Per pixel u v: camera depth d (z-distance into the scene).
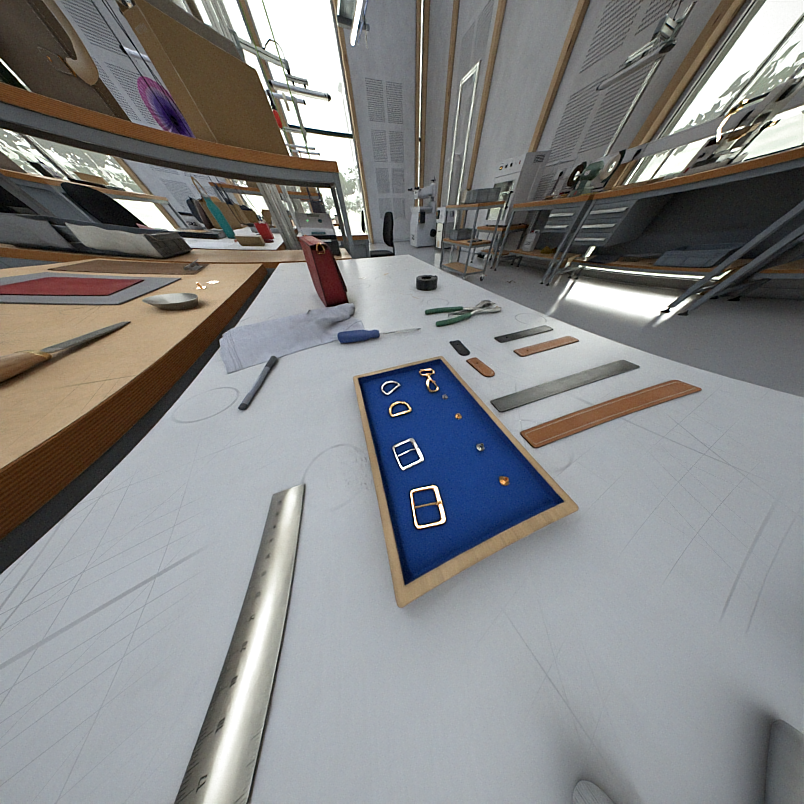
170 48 0.728
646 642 0.126
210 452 0.218
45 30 0.727
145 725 0.116
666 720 0.113
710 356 1.521
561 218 2.667
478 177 4.649
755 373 1.374
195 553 0.157
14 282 0.584
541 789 0.101
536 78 3.393
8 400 0.284
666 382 0.278
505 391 0.277
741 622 0.135
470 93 4.508
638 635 0.127
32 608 0.149
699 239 2.223
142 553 0.160
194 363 0.425
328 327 0.434
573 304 2.401
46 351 0.348
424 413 0.241
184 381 0.392
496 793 0.100
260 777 0.105
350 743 0.106
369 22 5.117
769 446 0.214
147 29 0.713
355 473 0.194
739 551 0.156
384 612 0.129
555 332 0.401
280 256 1.137
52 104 0.709
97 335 0.400
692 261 2.063
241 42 2.459
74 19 4.505
